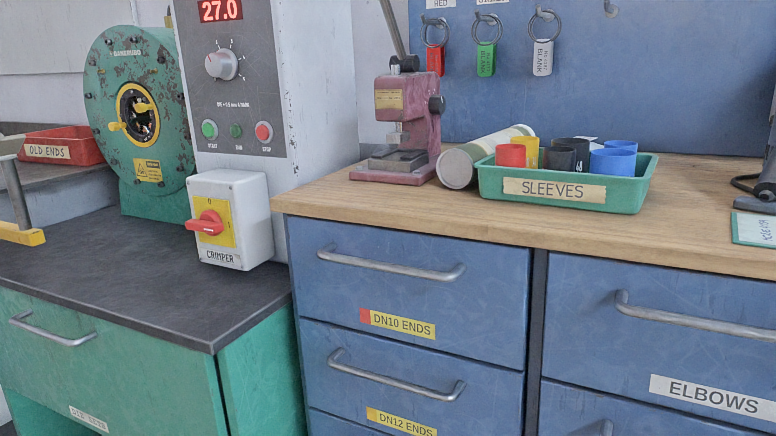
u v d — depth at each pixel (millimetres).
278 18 727
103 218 1176
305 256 695
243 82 791
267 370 755
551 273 535
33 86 1702
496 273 565
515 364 589
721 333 440
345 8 865
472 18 929
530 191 602
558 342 555
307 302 720
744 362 472
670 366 505
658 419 527
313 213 660
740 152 797
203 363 677
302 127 797
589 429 569
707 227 513
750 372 472
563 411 578
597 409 557
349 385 730
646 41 812
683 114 818
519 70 918
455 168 681
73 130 1505
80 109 1618
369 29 1065
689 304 479
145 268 883
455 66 971
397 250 620
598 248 500
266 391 759
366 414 731
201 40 806
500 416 621
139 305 750
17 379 993
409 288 628
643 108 842
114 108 1071
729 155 806
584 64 864
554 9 861
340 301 689
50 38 1556
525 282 553
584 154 638
